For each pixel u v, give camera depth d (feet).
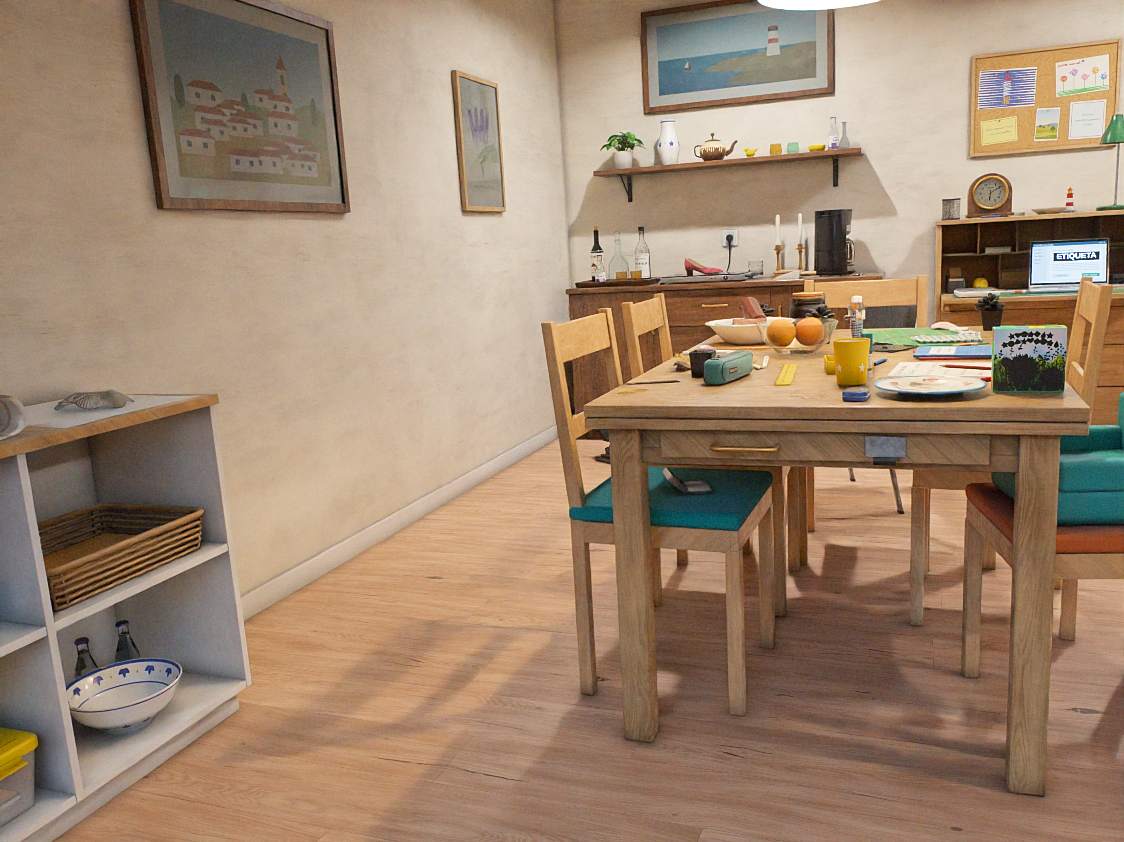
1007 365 5.672
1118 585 8.929
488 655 8.217
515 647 8.348
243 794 6.284
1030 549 5.467
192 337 8.686
